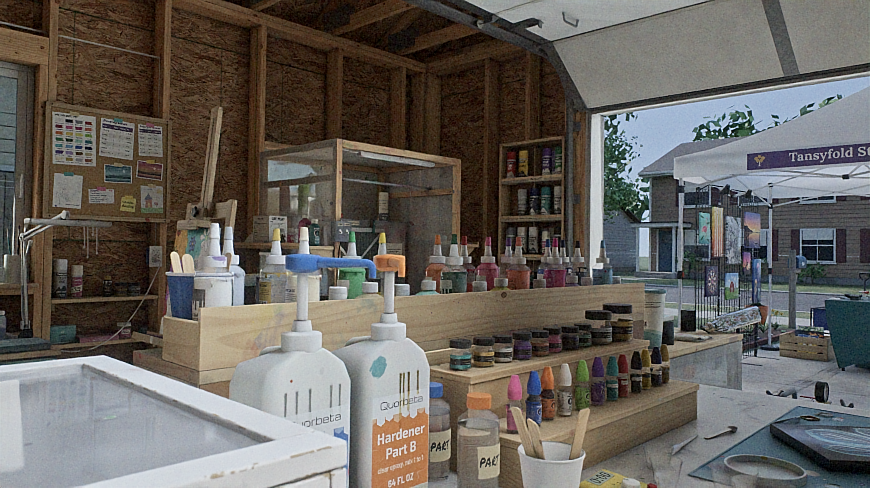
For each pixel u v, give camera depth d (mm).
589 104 3964
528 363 1041
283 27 4151
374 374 784
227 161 4017
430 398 982
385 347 802
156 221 3540
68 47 3368
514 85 4655
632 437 1070
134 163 3461
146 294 3435
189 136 3840
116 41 3541
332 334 957
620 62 3606
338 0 4389
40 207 3150
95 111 3315
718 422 1241
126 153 3430
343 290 1021
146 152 3506
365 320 1003
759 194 7999
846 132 5629
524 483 755
